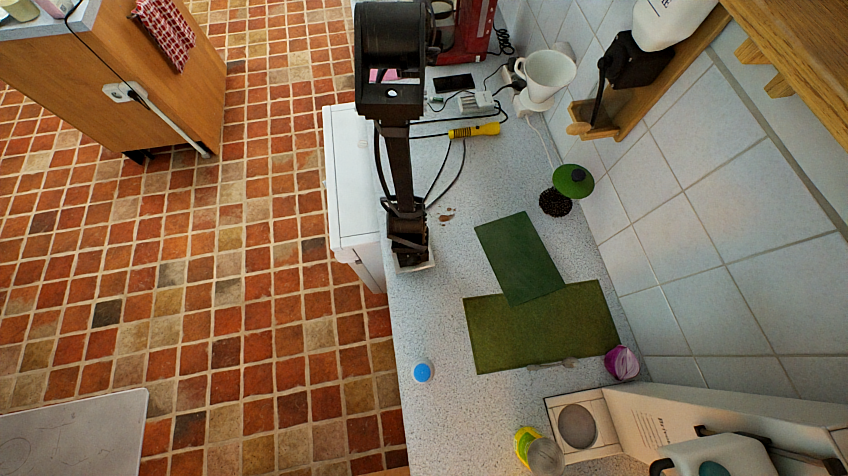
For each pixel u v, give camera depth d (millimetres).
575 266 836
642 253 694
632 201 698
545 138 1000
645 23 485
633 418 607
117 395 1538
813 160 392
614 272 800
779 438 352
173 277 1771
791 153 412
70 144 2141
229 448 1452
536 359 746
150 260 1811
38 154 2112
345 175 1015
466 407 712
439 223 889
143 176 2036
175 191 1990
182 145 2127
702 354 584
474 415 705
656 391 580
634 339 764
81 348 1629
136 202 1960
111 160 2088
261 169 2045
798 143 404
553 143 992
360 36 342
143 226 1896
